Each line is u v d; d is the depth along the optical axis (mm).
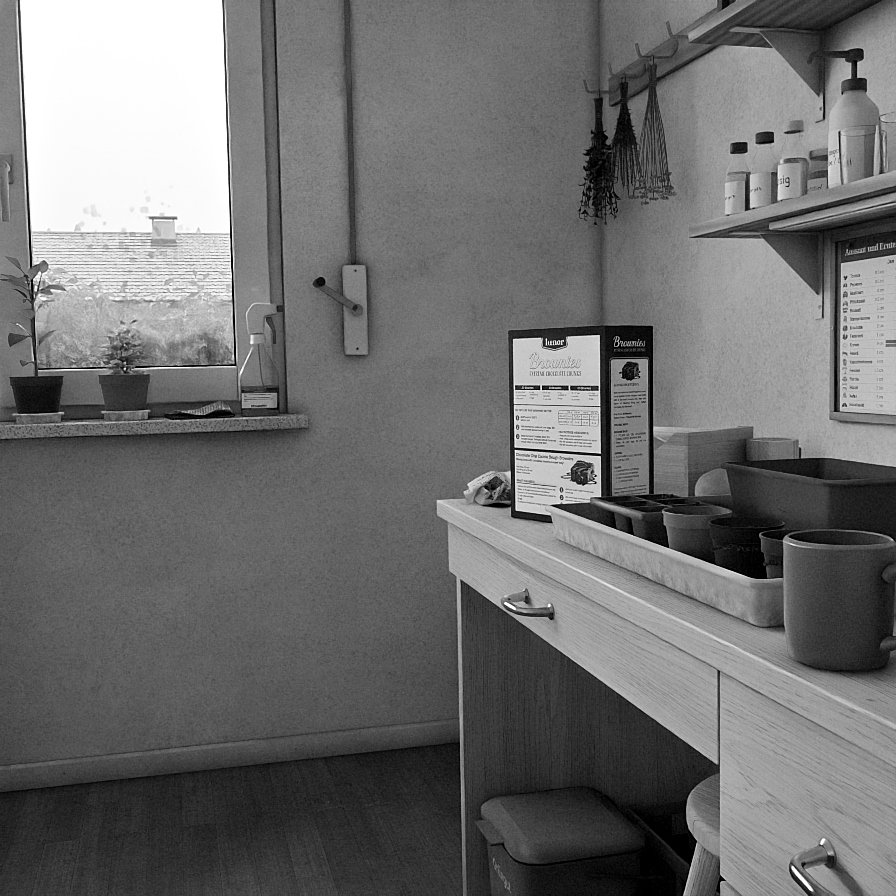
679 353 2406
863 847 734
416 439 2724
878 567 787
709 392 2279
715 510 1197
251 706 2665
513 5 2711
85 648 2557
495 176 2729
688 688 979
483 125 2712
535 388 1567
